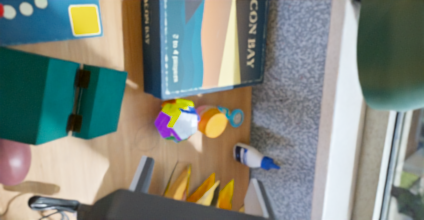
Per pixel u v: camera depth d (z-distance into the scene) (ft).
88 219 0.512
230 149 2.595
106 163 1.884
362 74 0.770
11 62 1.189
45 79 1.187
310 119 2.347
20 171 1.412
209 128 2.133
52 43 1.558
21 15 1.438
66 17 1.563
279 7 2.359
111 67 1.780
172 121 1.875
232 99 2.486
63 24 1.560
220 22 1.972
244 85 2.243
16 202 1.603
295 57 2.340
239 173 2.738
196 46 1.888
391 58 0.712
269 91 2.565
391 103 0.806
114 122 1.714
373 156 2.325
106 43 1.734
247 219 0.549
